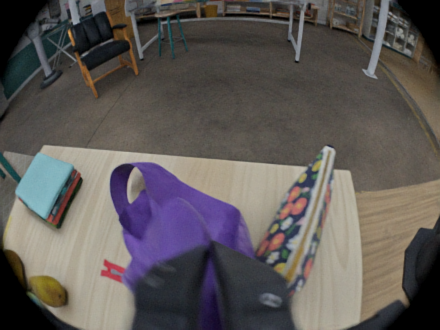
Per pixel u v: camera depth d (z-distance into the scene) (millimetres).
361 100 1880
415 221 332
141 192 337
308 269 201
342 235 306
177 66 2346
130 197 370
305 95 1896
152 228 156
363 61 2594
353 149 1462
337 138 1538
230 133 1598
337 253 287
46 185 320
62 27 2295
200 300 93
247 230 260
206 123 1677
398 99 1962
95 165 420
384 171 1315
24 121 2055
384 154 1418
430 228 308
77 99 2131
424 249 257
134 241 194
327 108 1773
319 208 203
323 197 211
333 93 1934
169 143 1561
